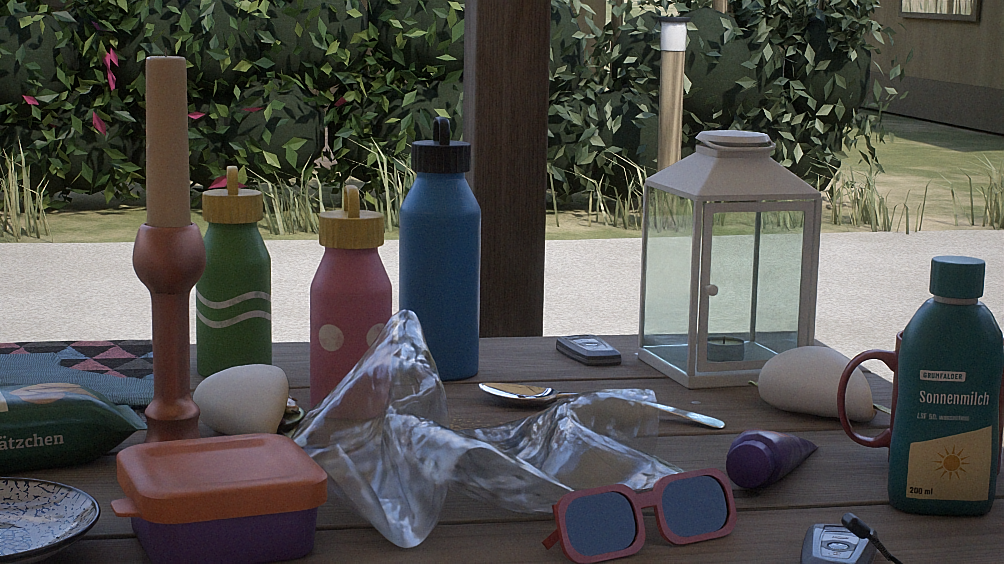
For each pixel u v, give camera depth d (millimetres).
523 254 1925
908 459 1053
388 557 965
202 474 960
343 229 1242
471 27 1896
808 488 1115
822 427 1273
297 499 939
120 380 1326
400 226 1392
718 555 979
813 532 987
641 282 1480
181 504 911
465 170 1381
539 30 1878
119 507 926
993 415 1046
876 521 1047
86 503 980
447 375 1393
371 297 1250
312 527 958
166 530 919
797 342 1408
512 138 1896
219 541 931
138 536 972
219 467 974
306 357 1475
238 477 955
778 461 1101
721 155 1390
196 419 1092
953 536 1020
